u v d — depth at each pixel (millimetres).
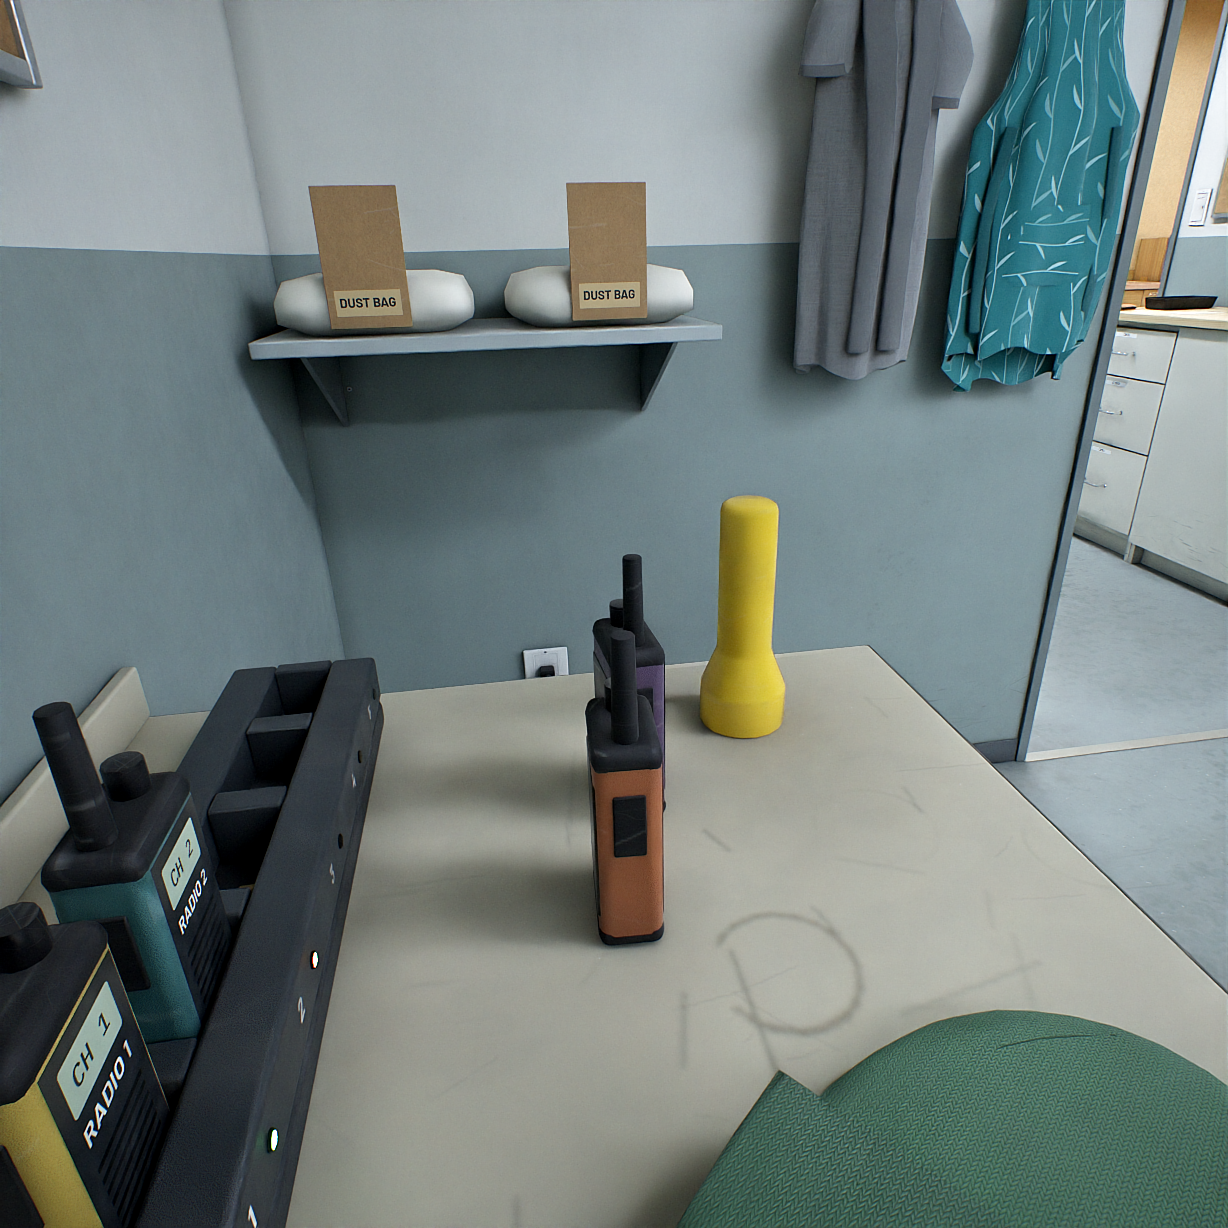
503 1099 344
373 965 411
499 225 1264
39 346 563
